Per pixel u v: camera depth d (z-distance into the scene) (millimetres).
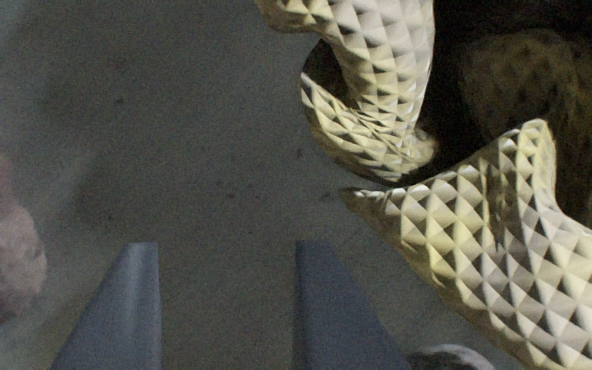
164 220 285
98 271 294
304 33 263
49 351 305
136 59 274
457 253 226
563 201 233
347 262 277
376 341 72
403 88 237
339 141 241
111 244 291
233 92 271
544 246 218
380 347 72
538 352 219
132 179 284
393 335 280
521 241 220
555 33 233
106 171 285
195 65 271
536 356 219
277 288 284
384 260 275
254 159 275
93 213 289
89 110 281
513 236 222
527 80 237
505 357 275
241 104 271
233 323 289
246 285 285
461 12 247
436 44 251
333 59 247
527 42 234
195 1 267
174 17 269
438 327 277
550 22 241
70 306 299
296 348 79
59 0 274
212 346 293
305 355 72
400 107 238
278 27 240
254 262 283
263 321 287
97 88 279
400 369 71
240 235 282
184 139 278
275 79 268
